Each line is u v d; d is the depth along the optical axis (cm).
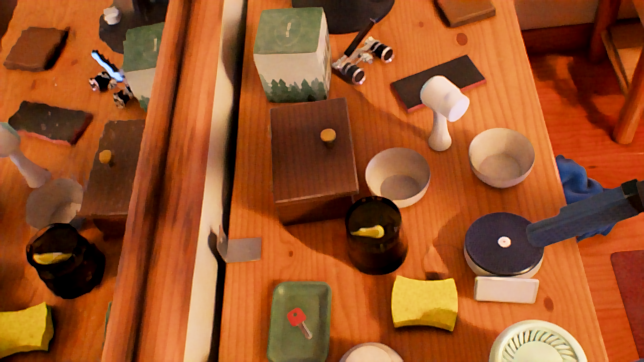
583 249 188.3
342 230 102.2
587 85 222.4
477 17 123.9
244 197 108.1
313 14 112.9
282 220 102.5
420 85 115.9
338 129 103.9
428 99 98.5
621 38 208.4
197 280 92.7
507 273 90.1
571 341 76.1
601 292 180.3
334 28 126.4
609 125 211.8
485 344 89.1
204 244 97.5
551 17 221.8
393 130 112.2
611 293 179.8
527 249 92.5
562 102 219.6
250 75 124.1
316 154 101.6
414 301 91.1
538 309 91.0
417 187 104.6
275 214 105.5
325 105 107.2
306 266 99.4
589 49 224.0
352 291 96.1
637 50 204.8
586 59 228.5
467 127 110.6
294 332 92.9
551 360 75.6
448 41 122.7
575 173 193.4
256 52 109.3
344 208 101.2
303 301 95.5
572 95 220.7
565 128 213.3
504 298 91.4
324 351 90.0
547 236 47.0
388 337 91.4
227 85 120.3
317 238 101.9
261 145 114.0
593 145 208.2
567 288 92.2
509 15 124.6
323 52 112.9
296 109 107.4
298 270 99.2
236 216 106.2
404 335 91.3
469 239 94.6
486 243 93.9
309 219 102.9
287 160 101.7
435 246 98.6
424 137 110.6
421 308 90.4
